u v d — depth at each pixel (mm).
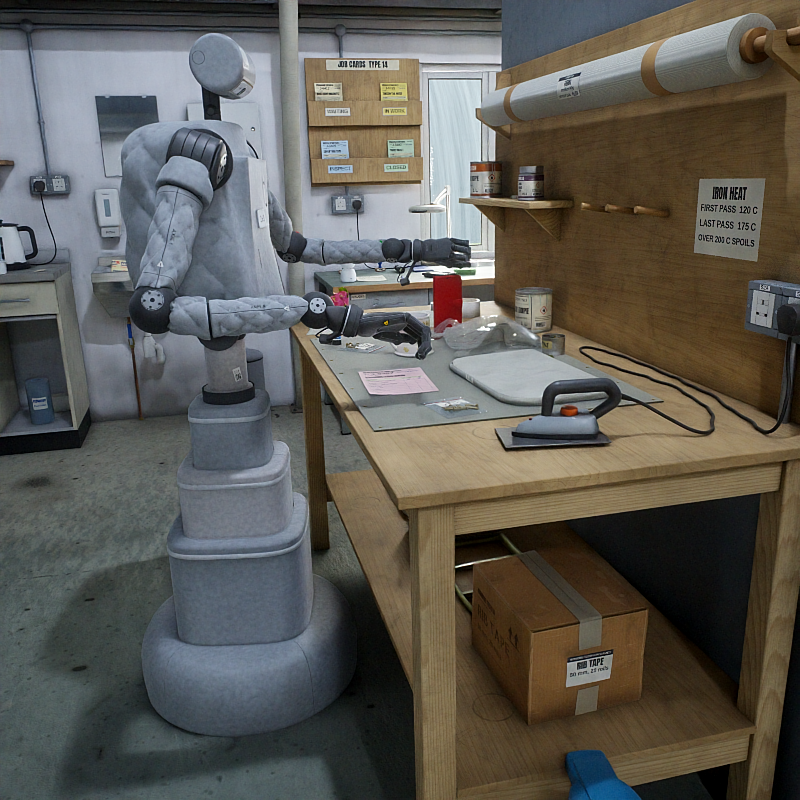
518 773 1382
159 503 3261
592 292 2090
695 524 1778
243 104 3999
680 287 1697
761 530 1414
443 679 1276
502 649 1581
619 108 1871
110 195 4012
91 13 3817
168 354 4392
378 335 1533
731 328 1542
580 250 2135
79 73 3913
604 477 1200
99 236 4139
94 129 3997
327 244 2255
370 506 2519
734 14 1448
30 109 3903
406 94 4258
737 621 1660
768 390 1455
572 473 1193
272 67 4125
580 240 2129
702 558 1764
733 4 1448
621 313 1952
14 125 3905
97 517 3140
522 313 2242
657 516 1934
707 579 1753
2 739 1892
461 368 1768
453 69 4399
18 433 3844
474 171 2557
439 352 2010
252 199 1697
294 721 1913
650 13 1762
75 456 3852
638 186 1822
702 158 1581
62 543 2920
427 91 4408
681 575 1854
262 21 4054
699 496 1316
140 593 2550
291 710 1897
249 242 1686
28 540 2952
